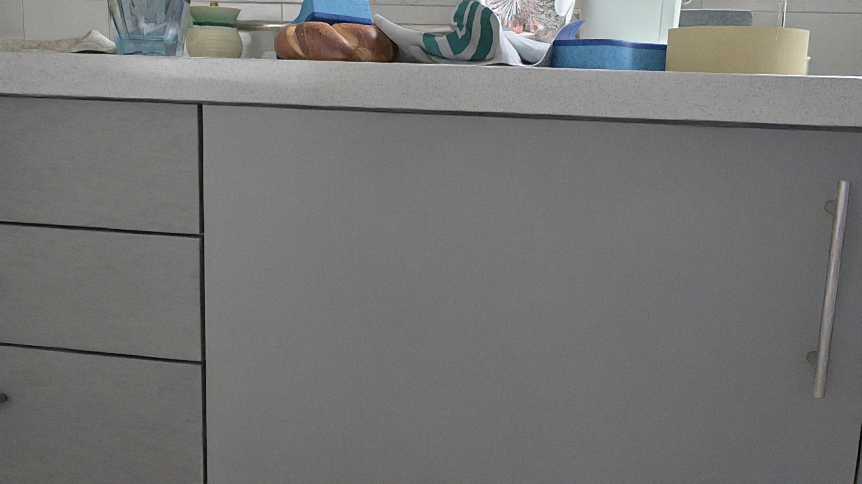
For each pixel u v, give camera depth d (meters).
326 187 0.784
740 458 0.753
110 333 0.852
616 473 0.777
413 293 0.786
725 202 0.719
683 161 0.720
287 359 0.821
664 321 0.746
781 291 0.722
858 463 0.741
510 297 0.769
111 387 0.862
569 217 0.746
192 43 1.252
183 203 0.814
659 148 0.722
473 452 0.801
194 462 0.859
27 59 0.785
